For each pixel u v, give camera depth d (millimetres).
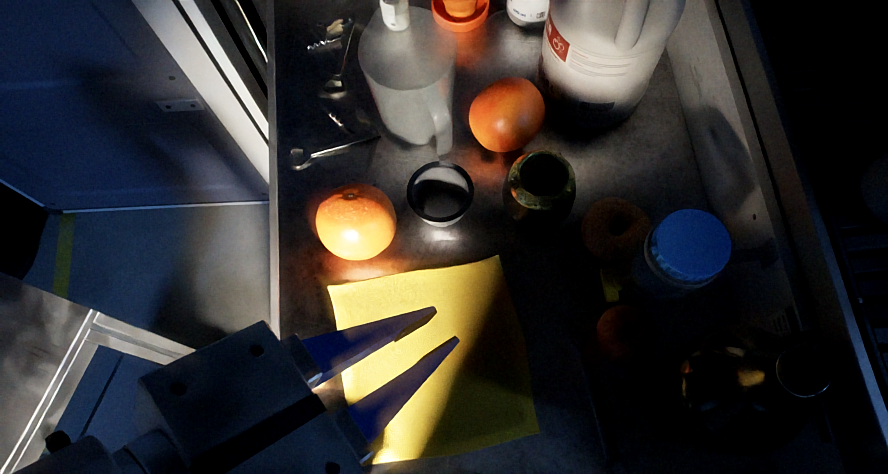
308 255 790
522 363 724
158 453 272
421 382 371
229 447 283
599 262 766
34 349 762
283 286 778
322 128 851
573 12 658
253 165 1618
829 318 579
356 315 755
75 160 1565
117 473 249
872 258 570
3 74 1216
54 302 781
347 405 719
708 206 784
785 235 632
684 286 596
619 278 704
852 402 557
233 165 1595
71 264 1847
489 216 794
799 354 454
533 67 865
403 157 829
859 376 543
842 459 559
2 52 1153
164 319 1774
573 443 697
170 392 288
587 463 690
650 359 724
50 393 749
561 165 696
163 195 1760
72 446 264
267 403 305
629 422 702
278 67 888
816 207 594
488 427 704
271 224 806
